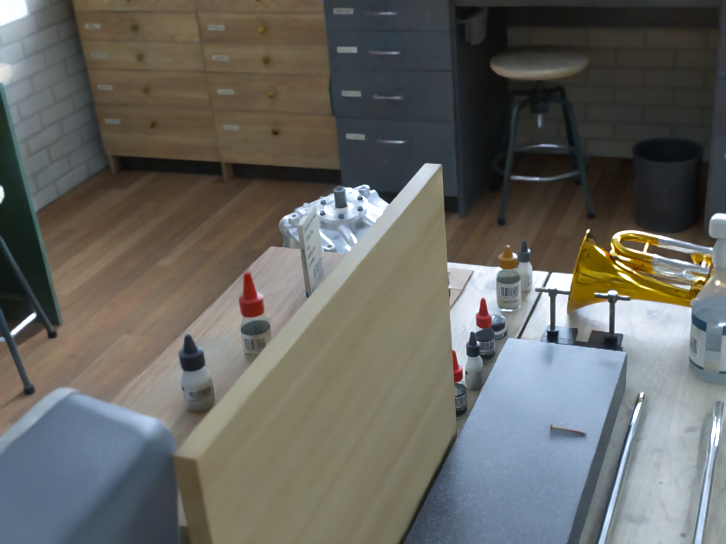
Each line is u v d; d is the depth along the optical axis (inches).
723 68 127.29
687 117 159.81
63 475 22.70
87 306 136.91
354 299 33.39
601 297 51.67
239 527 27.38
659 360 52.60
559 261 136.64
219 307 39.31
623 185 156.86
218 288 138.19
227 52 160.22
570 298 55.06
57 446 23.48
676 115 160.29
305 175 168.57
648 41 156.70
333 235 56.77
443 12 137.14
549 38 162.12
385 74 144.31
